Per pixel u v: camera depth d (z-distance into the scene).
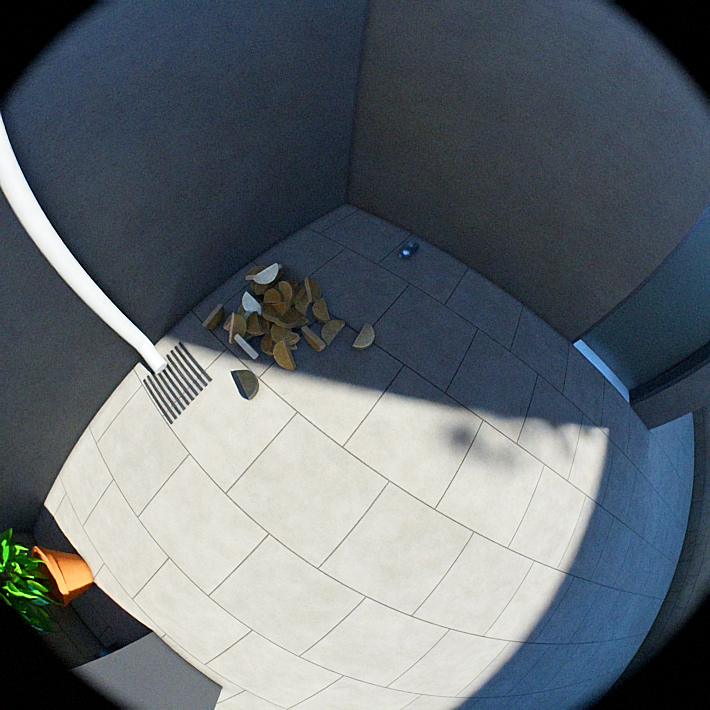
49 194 0.220
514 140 0.719
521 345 1.197
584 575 0.525
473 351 1.143
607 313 0.940
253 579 0.582
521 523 0.741
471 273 1.427
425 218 1.399
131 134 0.351
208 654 0.309
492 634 0.444
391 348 1.106
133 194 0.511
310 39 0.474
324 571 0.638
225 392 0.932
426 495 0.811
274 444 0.859
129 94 0.233
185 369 0.948
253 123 0.697
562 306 1.154
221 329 1.070
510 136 0.716
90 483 0.590
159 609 0.382
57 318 0.441
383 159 1.233
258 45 0.386
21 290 0.254
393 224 1.588
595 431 0.966
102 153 0.310
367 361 1.064
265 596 0.551
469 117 0.759
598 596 0.399
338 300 1.209
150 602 0.387
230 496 0.737
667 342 0.699
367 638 0.481
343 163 1.334
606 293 0.878
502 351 1.162
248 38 0.333
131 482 0.665
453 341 1.158
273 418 0.907
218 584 0.540
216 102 0.502
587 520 0.705
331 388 0.991
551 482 0.831
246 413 0.902
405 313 1.210
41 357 0.405
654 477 0.760
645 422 0.983
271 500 0.755
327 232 1.473
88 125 0.197
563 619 0.389
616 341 1.048
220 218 0.929
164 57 0.208
